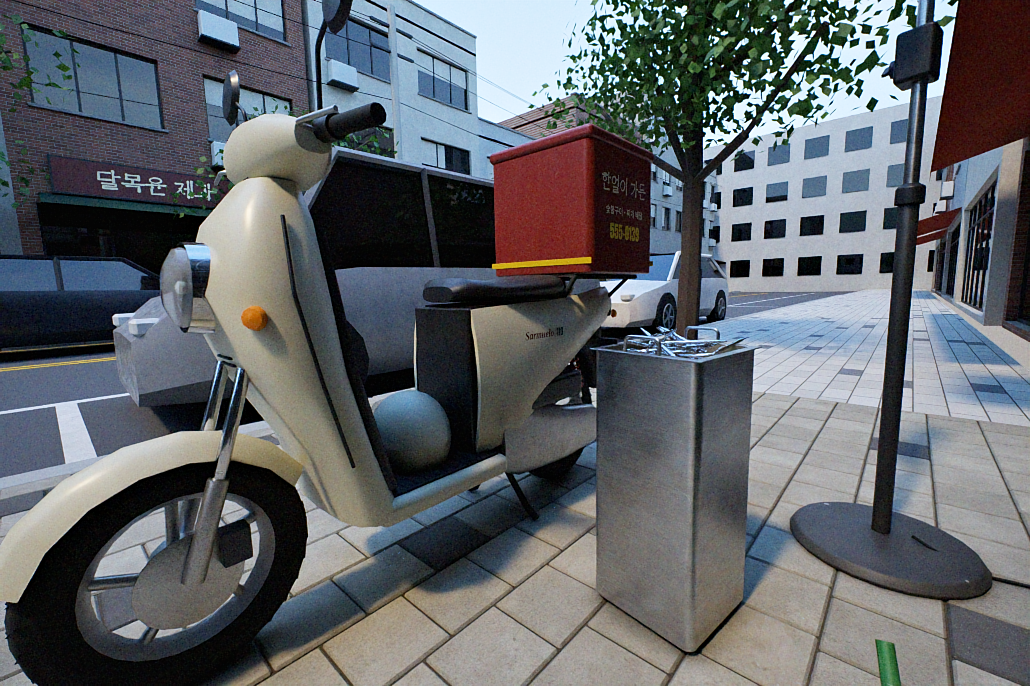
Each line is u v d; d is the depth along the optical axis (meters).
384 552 1.237
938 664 0.841
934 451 1.873
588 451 1.961
